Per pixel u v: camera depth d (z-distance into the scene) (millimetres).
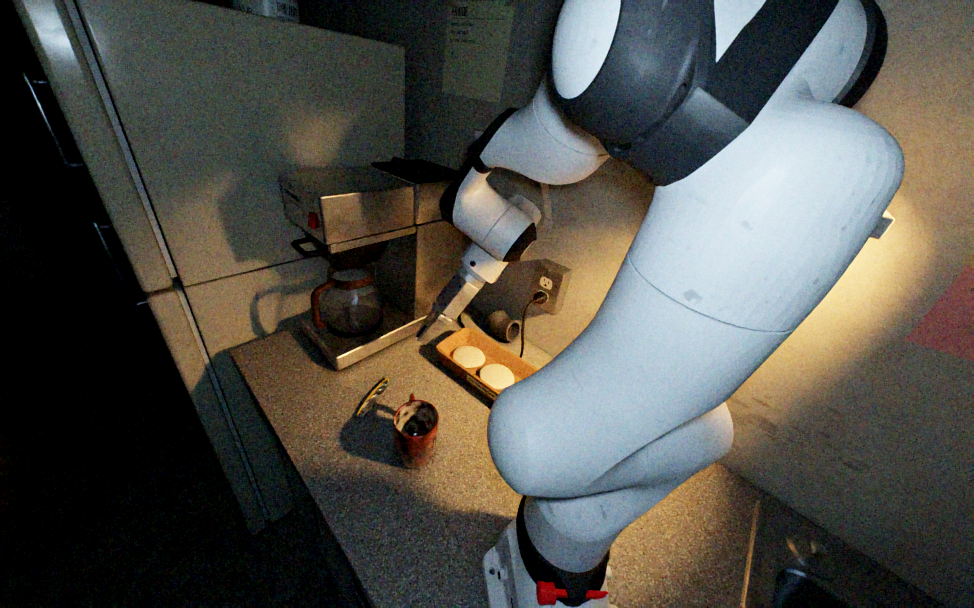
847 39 188
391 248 895
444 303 682
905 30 398
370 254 762
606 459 261
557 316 878
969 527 480
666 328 209
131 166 611
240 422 971
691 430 304
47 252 2009
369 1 1023
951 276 427
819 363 541
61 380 1702
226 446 969
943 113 397
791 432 595
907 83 408
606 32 170
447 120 944
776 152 155
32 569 1085
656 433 244
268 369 775
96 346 1919
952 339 440
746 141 165
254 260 820
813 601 532
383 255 936
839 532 589
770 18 163
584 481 276
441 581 475
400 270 896
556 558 384
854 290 490
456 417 717
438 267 902
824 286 173
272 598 1087
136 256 658
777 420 605
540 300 810
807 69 186
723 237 174
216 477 1385
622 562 519
